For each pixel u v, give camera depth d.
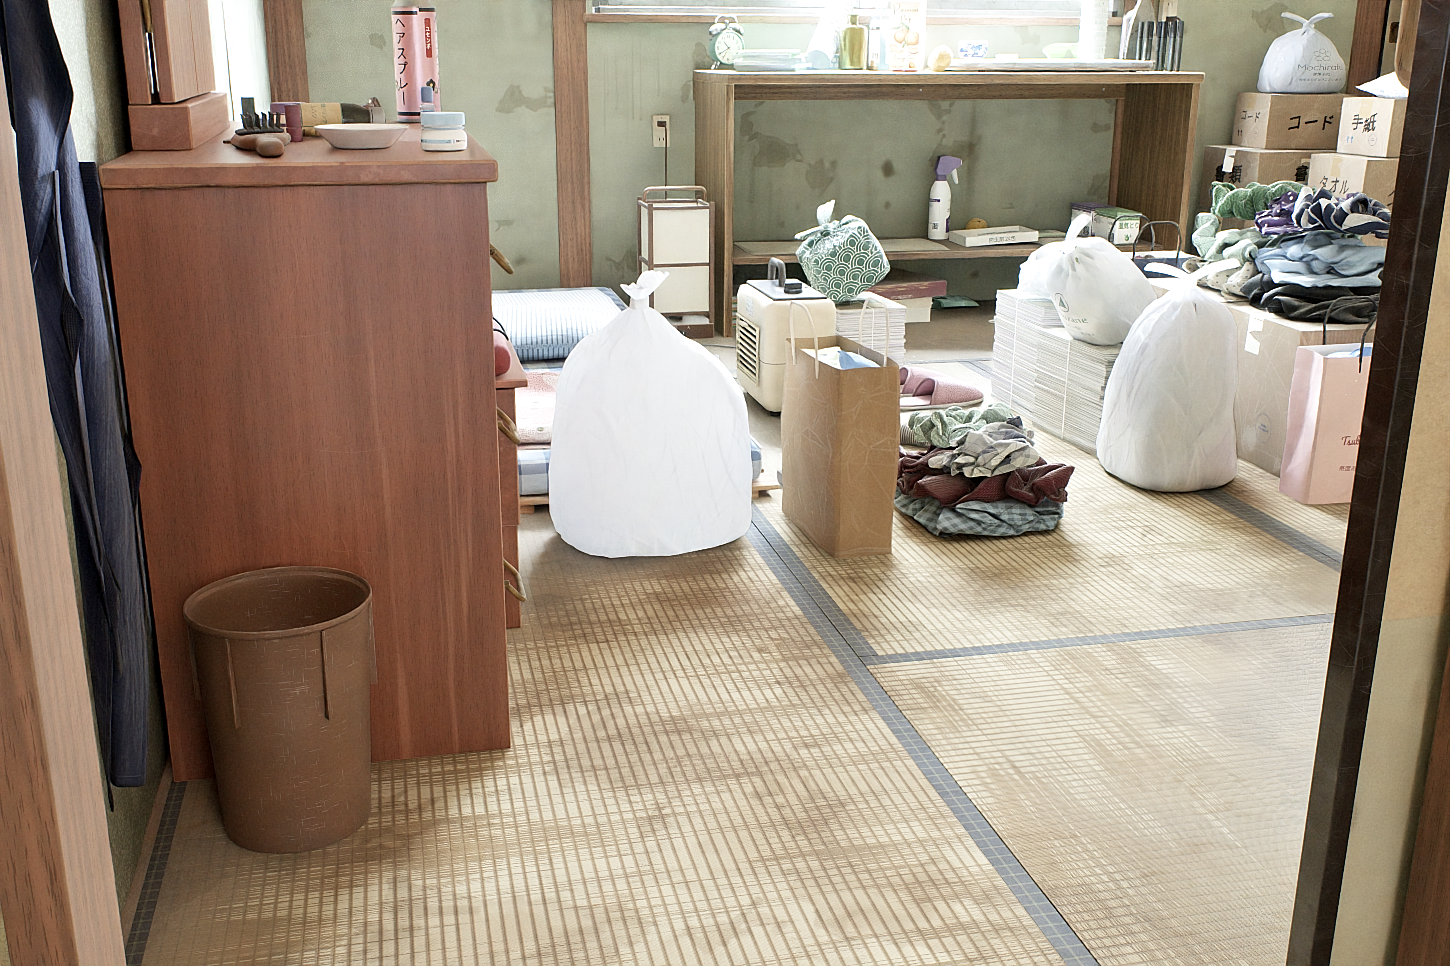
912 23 4.237
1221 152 4.684
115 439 1.168
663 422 2.310
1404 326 0.958
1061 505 2.535
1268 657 2.011
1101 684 1.924
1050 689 1.909
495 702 1.720
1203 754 1.736
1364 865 1.092
